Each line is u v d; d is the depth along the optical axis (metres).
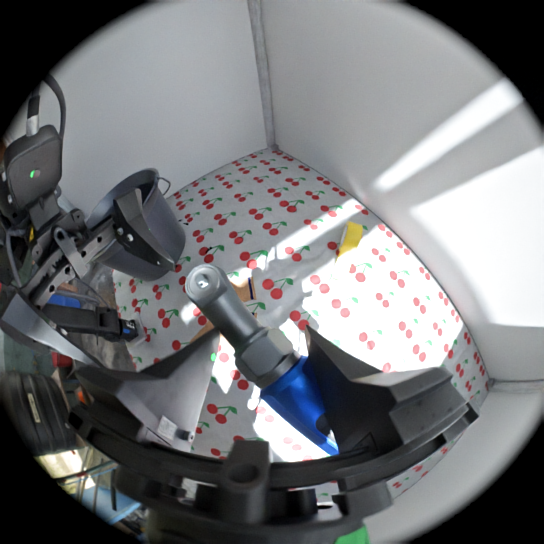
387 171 0.348
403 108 0.181
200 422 0.289
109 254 0.255
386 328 0.354
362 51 0.112
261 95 0.431
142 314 0.409
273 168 0.610
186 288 0.114
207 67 0.242
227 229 0.498
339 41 0.112
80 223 0.077
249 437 0.274
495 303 0.195
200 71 0.246
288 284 0.418
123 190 0.360
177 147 0.458
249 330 0.101
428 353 0.309
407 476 0.139
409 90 0.133
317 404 0.072
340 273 0.418
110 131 0.239
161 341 0.377
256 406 0.308
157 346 0.371
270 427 0.284
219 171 0.635
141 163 0.413
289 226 0.485
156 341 0.377
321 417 0.069
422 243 0.380
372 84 0.182
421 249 0.394
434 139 0.179
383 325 0.357
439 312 0.347
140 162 0.407
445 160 0.189
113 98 0.154
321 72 0.234
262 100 0.452
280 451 0.254
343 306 0.386
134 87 0.172
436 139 0.175
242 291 0.416
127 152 0.343
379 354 0.331
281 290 0.413
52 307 0.146
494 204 0.132
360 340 0.351
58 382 0.450
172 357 0.065
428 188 0.273
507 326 0.154
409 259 0.419
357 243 0.372
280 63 0.270
